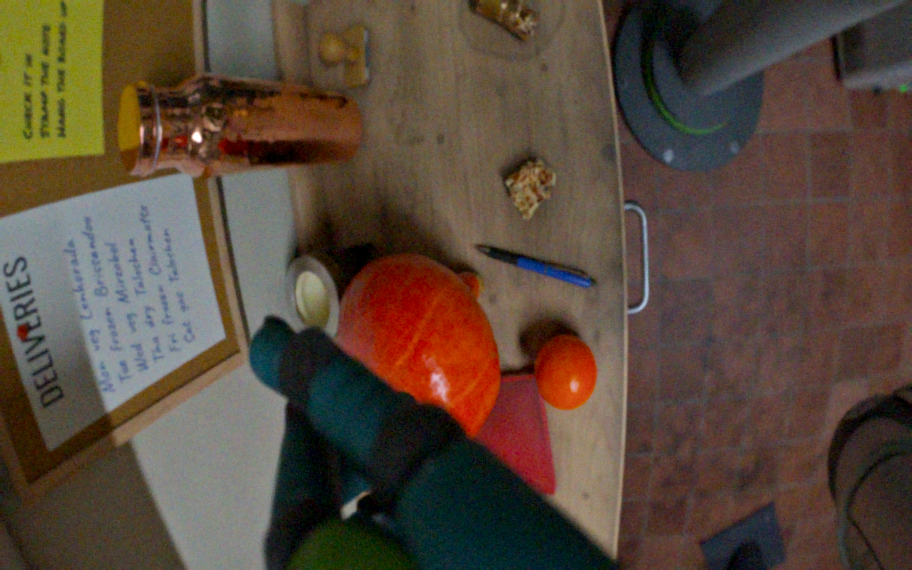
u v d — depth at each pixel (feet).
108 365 0.668
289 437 0.276
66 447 0.533
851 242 2.801
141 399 0.751
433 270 1.003
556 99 1.120
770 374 3.500
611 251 1.162
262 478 1.178
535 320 1.311
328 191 1.514
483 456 0.194
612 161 1.098
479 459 0.190
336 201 1.509
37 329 0.496
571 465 1.384
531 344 1.336
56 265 0.548
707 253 3.575
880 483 0.327
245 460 1.117
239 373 1.137
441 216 1.354
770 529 3.751
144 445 0.770
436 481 0.178
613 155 1.093
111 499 0.646
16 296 0.450
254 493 1.132
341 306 1.062
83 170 0.612
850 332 2.964
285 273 1.386
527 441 1.386
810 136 2.815
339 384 0.242
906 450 0.335
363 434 0.216
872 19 1.737
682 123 3.056
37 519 0.445
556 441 1.384
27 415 0.452
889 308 2.665
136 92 0.583
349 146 1.349
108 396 0.658
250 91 0.869
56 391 0.527
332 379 0.244
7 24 0.368
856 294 2.863
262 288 1.267
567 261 1.224
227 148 0.819
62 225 0.562
